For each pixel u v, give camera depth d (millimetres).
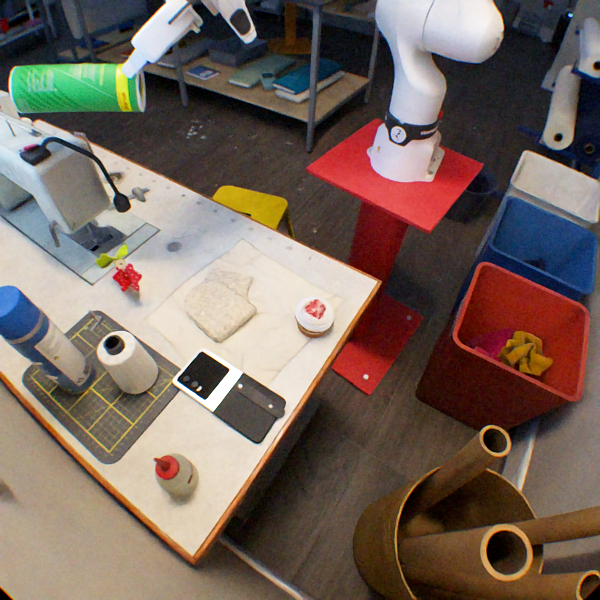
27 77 430
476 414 1183
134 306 646
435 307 1593
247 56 2630
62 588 170
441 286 1666
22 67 434
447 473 625
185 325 625
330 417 1289
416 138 778
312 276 701
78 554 233
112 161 914
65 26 2607
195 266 707
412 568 909
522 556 279
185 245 740
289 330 626
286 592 849
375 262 1092
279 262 720
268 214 1247
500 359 1200
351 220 1917
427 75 692
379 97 2807
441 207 808
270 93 2355
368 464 1195
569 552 650
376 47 2372
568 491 791
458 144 2428
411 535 1035
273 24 3897
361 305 663
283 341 612
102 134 2384
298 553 1030
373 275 1142
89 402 533
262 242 752
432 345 1478
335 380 1374
